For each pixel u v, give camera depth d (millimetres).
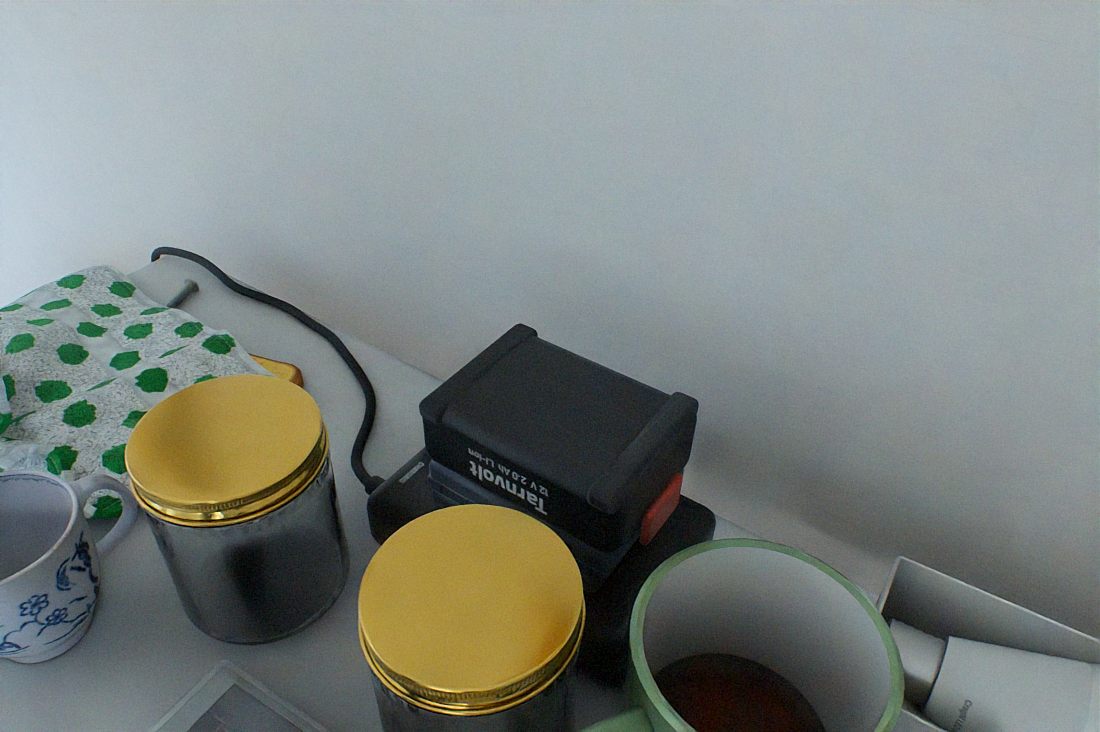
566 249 425
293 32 457
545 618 256
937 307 329
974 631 334
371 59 434
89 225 734
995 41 271
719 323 394
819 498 415
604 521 295
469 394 327
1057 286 299
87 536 331
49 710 327
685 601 294
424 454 391
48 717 325
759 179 344
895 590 344
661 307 409
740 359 398
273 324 526
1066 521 345
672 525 361
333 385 482
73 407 424
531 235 434
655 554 349
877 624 259
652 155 367
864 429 378
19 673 338
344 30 434
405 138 450
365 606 258
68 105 644
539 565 271
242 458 305
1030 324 311
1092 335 301
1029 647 324
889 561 411
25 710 327
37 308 504
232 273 634
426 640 249
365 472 407
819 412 388
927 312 332
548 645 249
